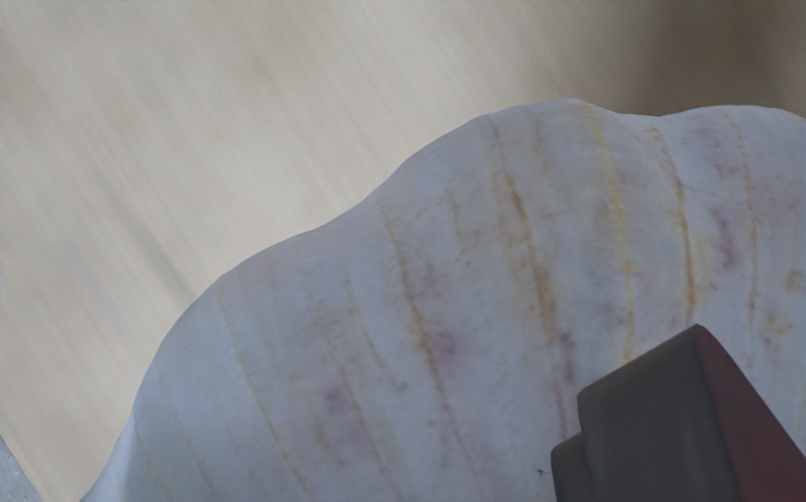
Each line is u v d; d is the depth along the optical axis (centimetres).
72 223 33.9
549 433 8.7
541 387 8.7
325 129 32.8
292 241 10.0
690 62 31.4
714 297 9.1
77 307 34.0
